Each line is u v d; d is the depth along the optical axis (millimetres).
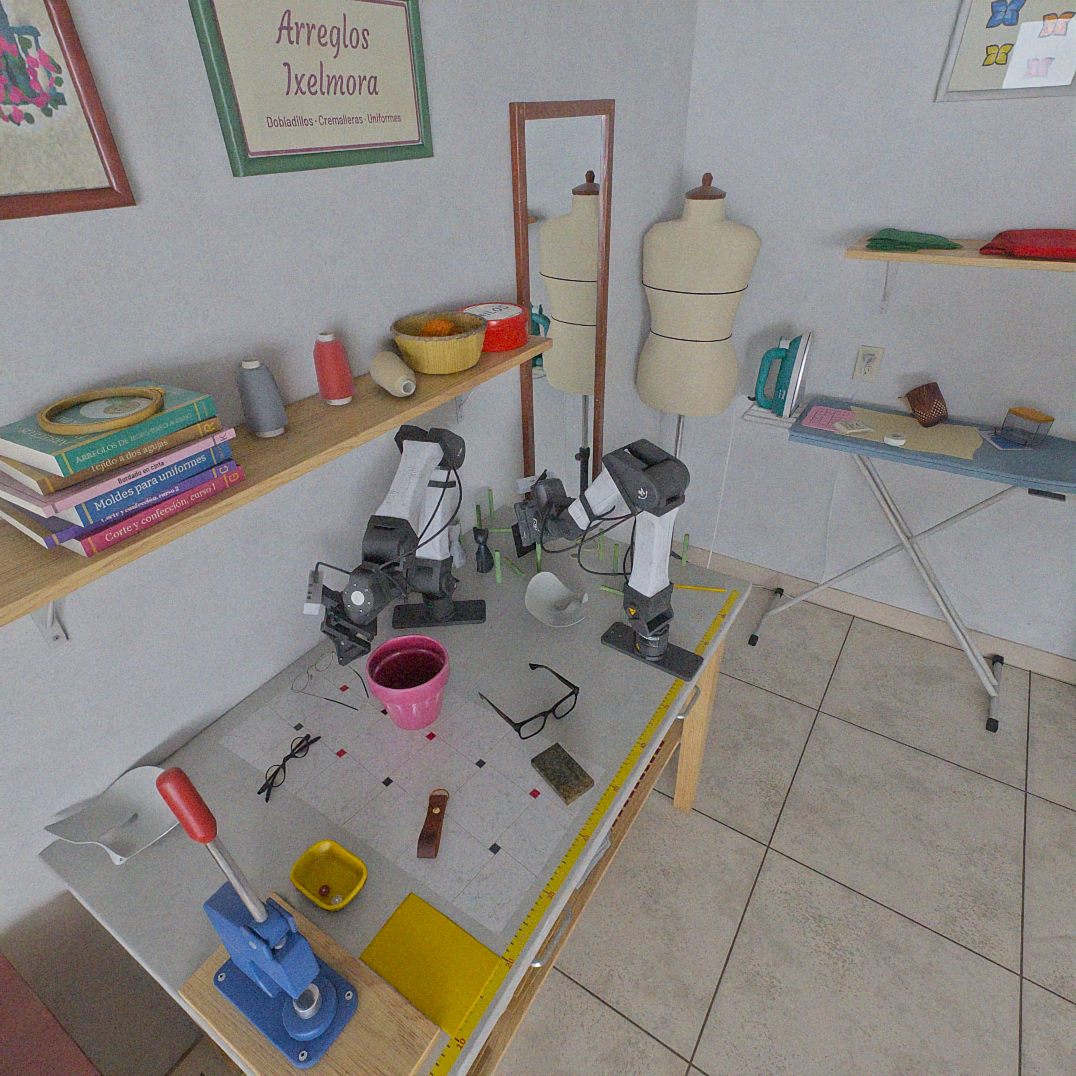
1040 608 2235
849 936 1619
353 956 859
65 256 811
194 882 948
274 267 1044
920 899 1690
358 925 891
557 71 1498
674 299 1962
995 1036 1452
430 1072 756
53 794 990
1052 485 1732
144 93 835
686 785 1839
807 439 2010
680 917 1662
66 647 943
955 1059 1419
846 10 1788
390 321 1281
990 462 1819
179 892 937
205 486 853
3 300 774
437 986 827
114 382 896
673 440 2685
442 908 906
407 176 1218
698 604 1435
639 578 1210
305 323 1121
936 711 2193
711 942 1613
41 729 948
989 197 1808
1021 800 1917
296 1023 757
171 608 1061
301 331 1118
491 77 1329
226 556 1119
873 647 2452
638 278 2138
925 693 2260
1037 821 1863
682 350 2054
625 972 1562
